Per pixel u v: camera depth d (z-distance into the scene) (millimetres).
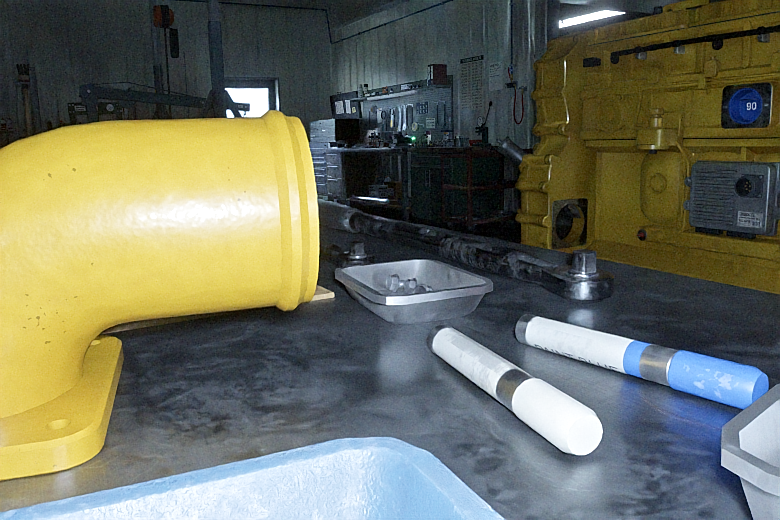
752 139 1707
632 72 2017
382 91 8882
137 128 262
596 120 2142
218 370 326
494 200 7056
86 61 9021
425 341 364
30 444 221
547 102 2280
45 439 224
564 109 2211
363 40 9632
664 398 274
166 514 155
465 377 307
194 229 250
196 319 423
